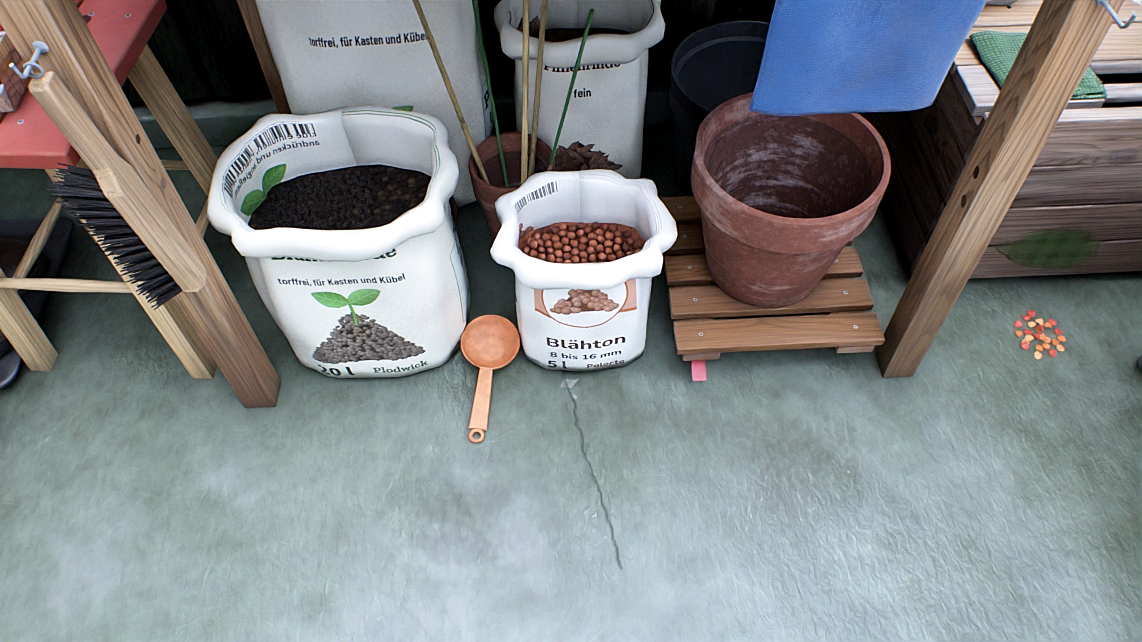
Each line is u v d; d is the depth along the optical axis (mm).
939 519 1065
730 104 1092
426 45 1142
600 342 1136
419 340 1140
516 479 1112
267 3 1120
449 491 1104
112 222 814
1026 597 1004
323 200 1098
